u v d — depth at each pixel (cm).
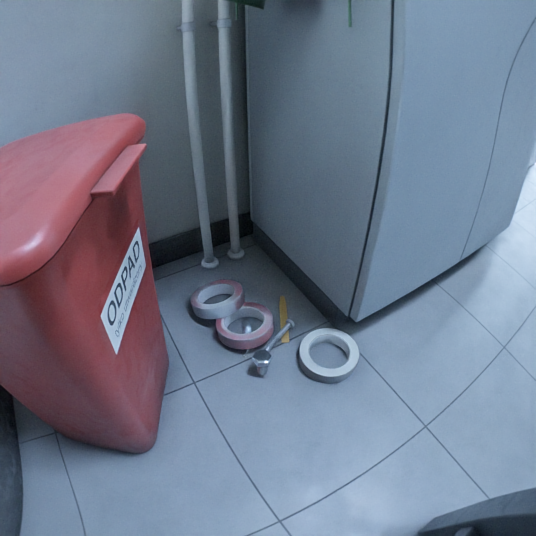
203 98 67.0
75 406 36.1
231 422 55.9
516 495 23.8
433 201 53.6
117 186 26.7
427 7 29.2
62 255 24.1
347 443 52.2
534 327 66.4
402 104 37.4
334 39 40.9
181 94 64.1
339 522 41.1
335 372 60.2
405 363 63.6
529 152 69.2
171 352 67.0
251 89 66.5
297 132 58.8
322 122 51.8
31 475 43.4
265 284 81.0
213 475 48.4
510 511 22.3
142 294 46.6
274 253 84.6
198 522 41.6
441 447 48.9
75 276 26.6
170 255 86.0
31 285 21.5
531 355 60.4
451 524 29.6
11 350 27.7
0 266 18.3
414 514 40.1
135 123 36.3
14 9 37.9
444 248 66.5
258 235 89.3
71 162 27.3
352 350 63.6
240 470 49.2
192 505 44.0
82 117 56.1
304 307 75.5
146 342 48.9
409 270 63.0
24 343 26.2
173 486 46.4
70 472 45.5
